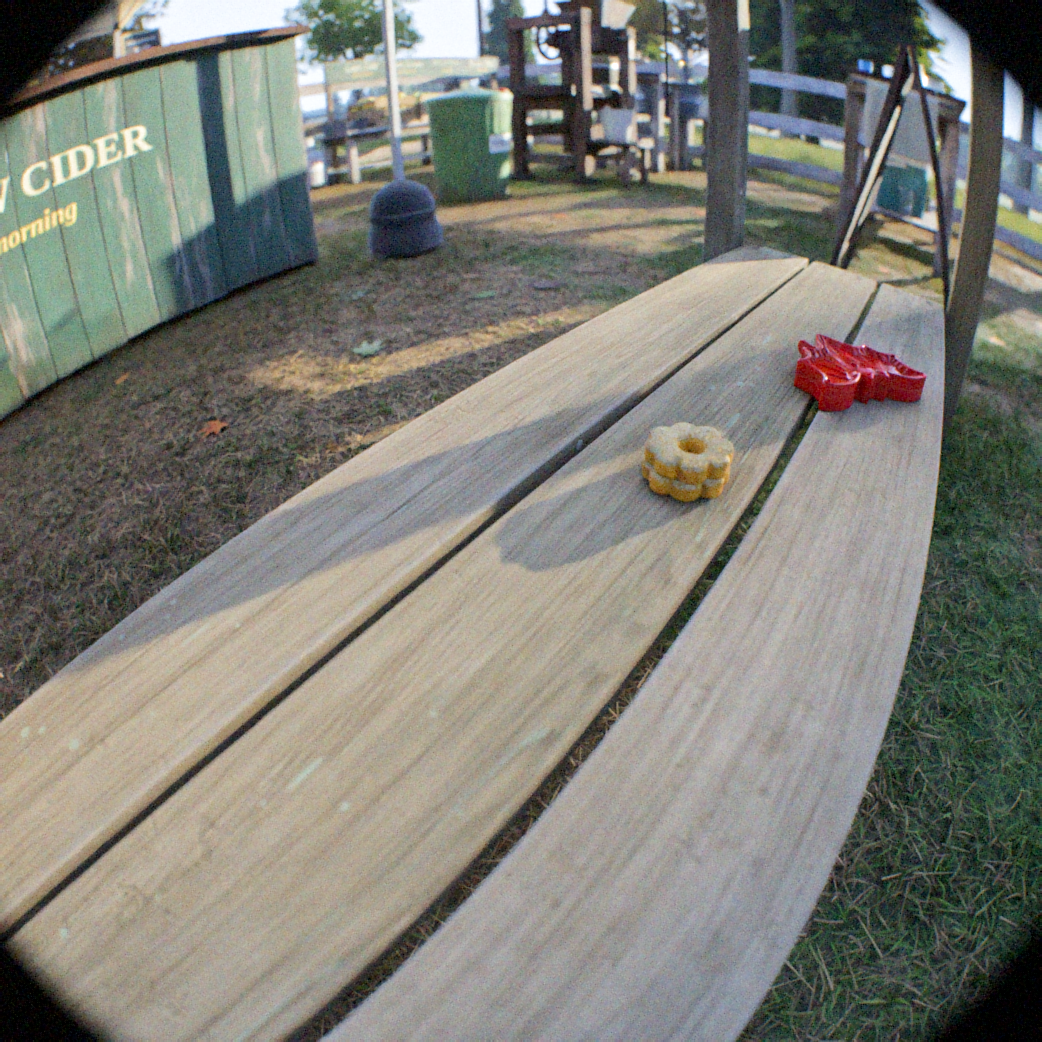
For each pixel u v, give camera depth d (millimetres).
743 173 868
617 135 2937
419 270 1693
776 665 278
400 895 200
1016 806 383
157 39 1028
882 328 652
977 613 582
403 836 221
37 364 1201
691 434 396
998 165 536
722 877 198
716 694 269
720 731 253
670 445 386
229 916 185
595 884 202
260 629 309
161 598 328
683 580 328
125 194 1208
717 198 900
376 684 282
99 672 280
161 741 249
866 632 288
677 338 591
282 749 252
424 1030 154
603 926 188
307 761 248
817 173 4084
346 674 287
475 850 219
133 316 1413
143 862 197
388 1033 152
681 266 1635
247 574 343
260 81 1348
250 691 276
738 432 447
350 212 2751
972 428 931
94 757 236
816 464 411
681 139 3881
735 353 565
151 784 230
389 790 238
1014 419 982
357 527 374
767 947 171
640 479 402
